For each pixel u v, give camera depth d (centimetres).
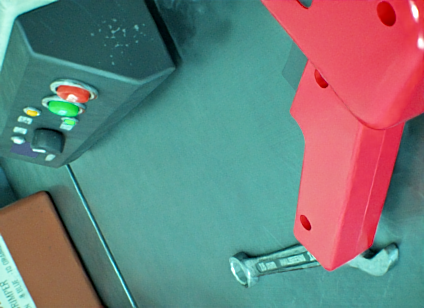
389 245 35.2
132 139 64.5
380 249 36.8
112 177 75.7
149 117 58.3
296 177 41.4
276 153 42.3
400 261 35.6
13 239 108.2
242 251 53.1
